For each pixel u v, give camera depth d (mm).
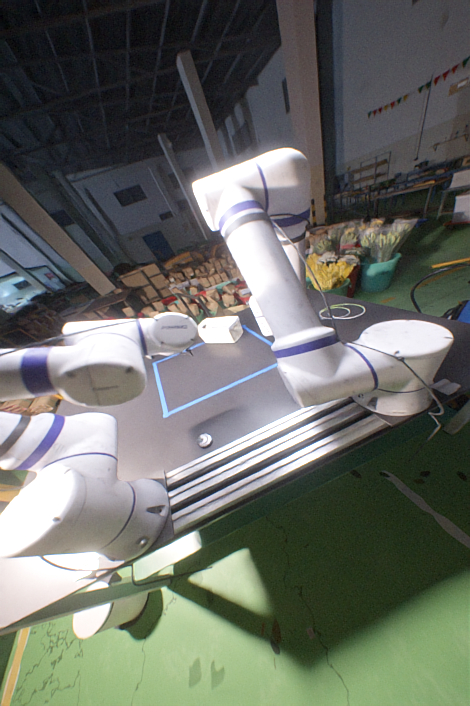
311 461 547
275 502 1023
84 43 6693
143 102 10122
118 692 836
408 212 4925
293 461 562
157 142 14530
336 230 3627
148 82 8965
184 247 15339
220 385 952
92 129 11172
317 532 1044
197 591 1001
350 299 1234
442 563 856
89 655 939
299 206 514
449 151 6974
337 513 1080
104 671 889
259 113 11610
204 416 828
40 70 7162
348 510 1077
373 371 439
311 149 5813
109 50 7112
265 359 1009
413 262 3166
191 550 968
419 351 405
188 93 7969
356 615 817
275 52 9231
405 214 4950
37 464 460
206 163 18070
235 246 487
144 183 17449
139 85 9018
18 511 381
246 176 450
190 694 785
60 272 18933
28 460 446
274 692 740
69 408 1179
